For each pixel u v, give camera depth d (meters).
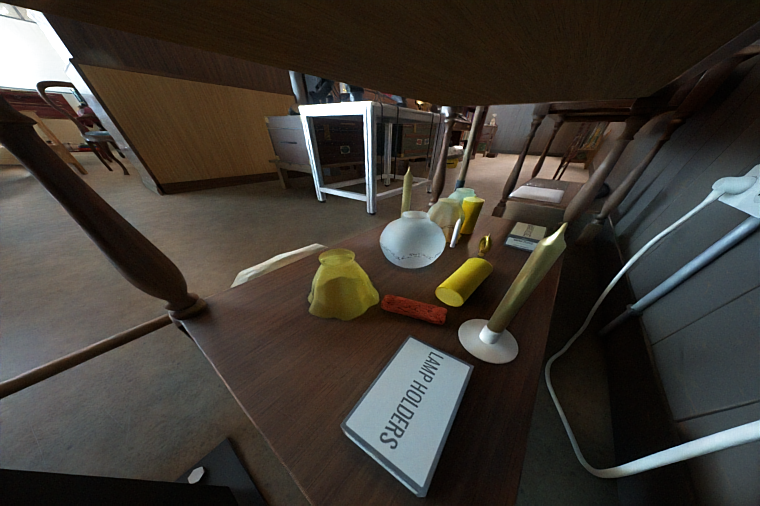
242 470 0.295
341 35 0.217
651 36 0.203
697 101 0.602
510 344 0.322
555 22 0.183
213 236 0.954
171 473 0.294
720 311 0.296
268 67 1.655
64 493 0.125
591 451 0.325
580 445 0.331
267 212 1.254
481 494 0.189
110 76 1.161
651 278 0.474
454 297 0.379
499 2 0.157
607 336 0.500
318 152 1.387
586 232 0.910
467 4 0.161
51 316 0.532
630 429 0.319
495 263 0.537
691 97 0.604
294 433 0.224
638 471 0.187
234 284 0.507
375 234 0.676
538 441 0.335
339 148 1.494
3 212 1.156
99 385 0.393
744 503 0.187
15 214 1.134
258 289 0.428
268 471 0.298
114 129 1.306
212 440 0.327
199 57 1.370
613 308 0.541
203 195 1.548
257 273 0.519
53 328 0.501
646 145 1.088
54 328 0.501
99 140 1.946
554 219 1.261
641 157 1.055
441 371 0.246
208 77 1.438
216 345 0.314
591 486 0.293
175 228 1.022
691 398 0.271
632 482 0.276
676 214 0.517
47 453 0.309
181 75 1.346
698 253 0.388
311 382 0.271
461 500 0.186
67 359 0.342
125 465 0.300
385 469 0.202
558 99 0.536
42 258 0.764
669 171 0.680
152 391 0.386
